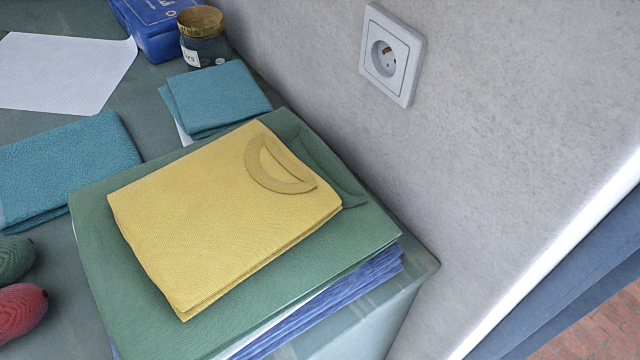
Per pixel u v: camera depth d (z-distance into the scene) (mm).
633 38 244
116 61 775
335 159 509
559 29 277
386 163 535
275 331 427
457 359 869
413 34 384
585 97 282
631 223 538
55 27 844
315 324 473
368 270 472
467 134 391
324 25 513
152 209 427
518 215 382
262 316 385
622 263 661
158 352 360
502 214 399
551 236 365
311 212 430
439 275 548
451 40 357
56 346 452
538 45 294
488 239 433
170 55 772
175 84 648
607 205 441
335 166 500
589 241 603
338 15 479
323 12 502
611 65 260
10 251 469
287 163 469
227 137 497
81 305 481
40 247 528
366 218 454
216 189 445
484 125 369
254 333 412
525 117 329
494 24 316
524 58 307
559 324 842
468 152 400
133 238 409
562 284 684
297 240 423
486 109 359
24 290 442
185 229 413
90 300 485
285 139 524
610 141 281
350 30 473
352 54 490
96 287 399
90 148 608
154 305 386
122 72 755
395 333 744
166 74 755
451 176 438
